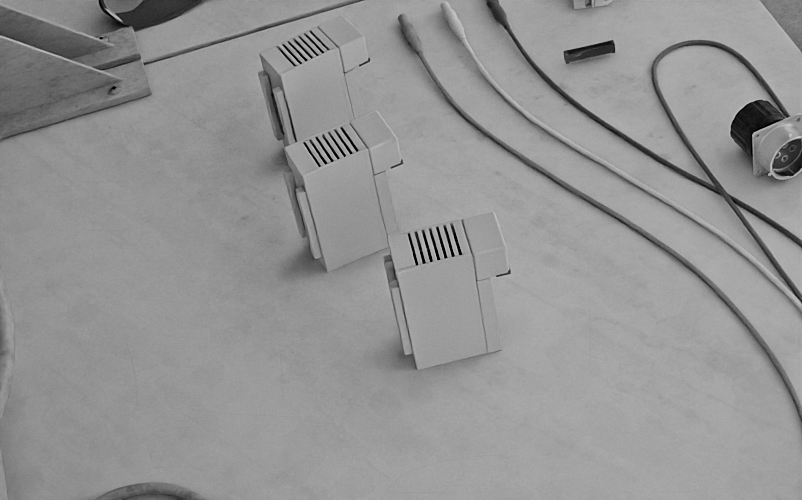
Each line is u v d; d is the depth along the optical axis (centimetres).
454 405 112.5
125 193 133.3
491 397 112.6
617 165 127.5
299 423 113.3
